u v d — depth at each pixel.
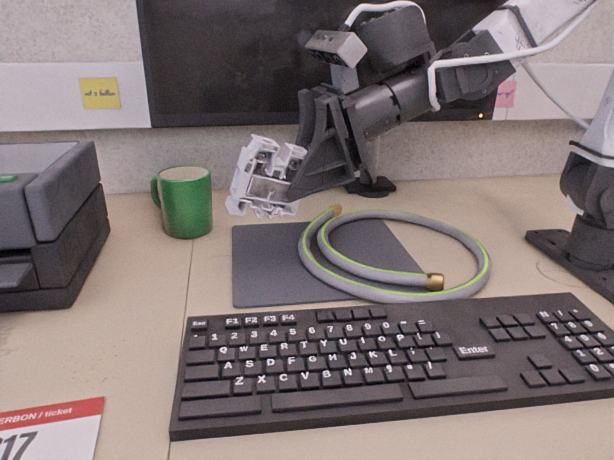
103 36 0.739
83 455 0.321
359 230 0.691
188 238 0.662
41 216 0.443
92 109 0.737
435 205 0.807
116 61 0.740
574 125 0.969
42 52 0.732
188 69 0.595
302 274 0.564
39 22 0.714
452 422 0.356
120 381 0.394
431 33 0.632
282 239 0.658
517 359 0.405
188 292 0.530
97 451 0.327
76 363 0.414
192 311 0.494
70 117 0.735
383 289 0.506
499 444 0.337
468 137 0.936
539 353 0.412
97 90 0.725
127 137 0.813
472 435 0.345
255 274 0.562
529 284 0.555
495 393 0.369
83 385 0.388
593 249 0.557
